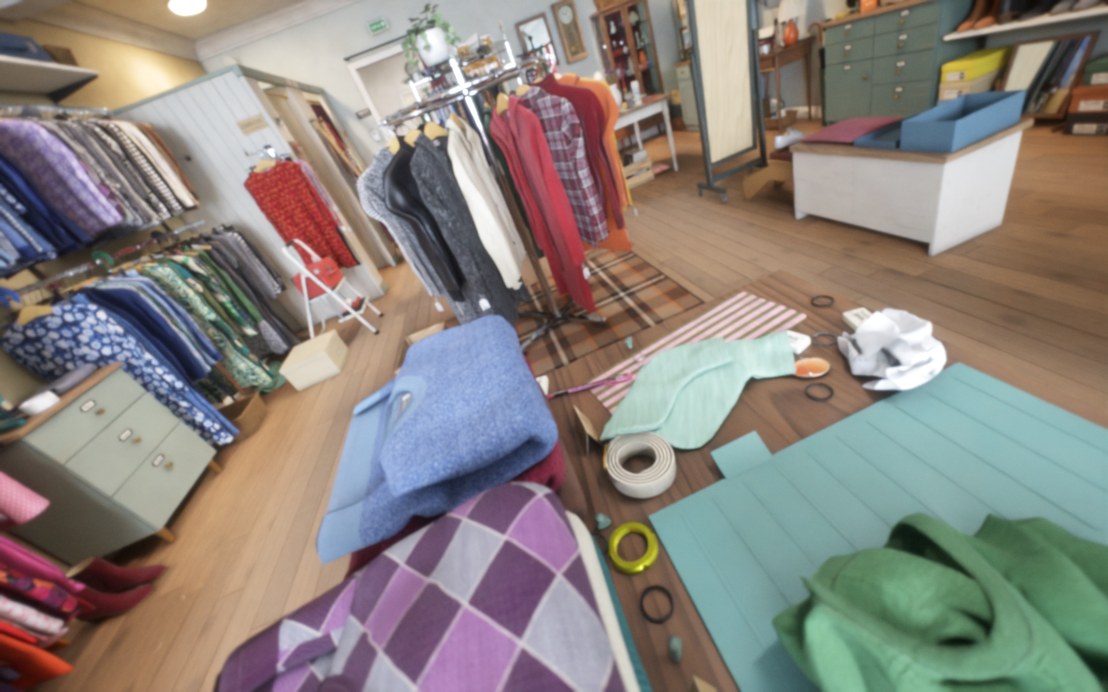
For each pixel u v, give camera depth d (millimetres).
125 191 2428
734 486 458
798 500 423
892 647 242
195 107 3211
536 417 399
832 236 2293
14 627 1295
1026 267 1626
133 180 2492
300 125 4383
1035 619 246
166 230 3288
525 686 185
